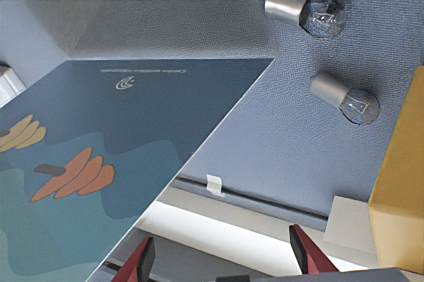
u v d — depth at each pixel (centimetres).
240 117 39.0
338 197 41.1
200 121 27.9
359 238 39.2
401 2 25.1
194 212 52.4
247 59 32.7
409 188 22.3
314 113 34.6
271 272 55.0
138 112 31.2
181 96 31.2
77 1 36.7
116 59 39.4
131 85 34.4
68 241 22.7
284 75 33.1
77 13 38.4
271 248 50.1
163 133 27.7
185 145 26.4
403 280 10.0
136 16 35.4
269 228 49.0
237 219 50.5
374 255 44.7
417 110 25.2
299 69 32.0
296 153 39.2
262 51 32.3
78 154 29.1
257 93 35.8
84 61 41.9
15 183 28.5
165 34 35.5
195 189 52.5
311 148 37.8
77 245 22.3
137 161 26.1
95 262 21.0
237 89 29.7
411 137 24.2
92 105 33.6
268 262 53.2
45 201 26.0
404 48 27.1
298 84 33.1
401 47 27.2
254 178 45.1
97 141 29.7
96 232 22.6
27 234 24.1
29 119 35.4
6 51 48.4
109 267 63.1
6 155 31.8
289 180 42.7
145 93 33.1
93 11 37.3
